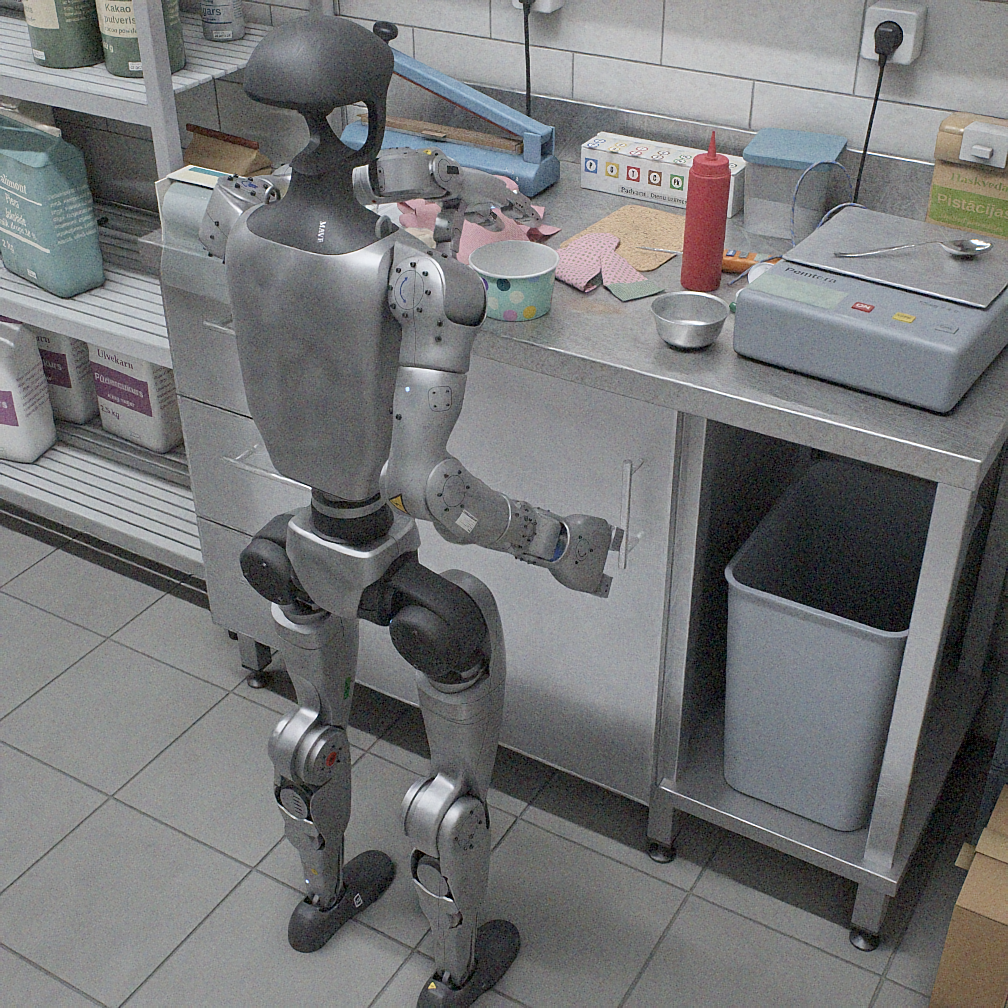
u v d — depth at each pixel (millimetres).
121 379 2800
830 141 1947
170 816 2230
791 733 1899
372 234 1334
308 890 2014
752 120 2046
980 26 1819
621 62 2111
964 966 1837
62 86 2133
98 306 2440
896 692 1748
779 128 1992
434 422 1305
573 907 2071
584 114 2168
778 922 2045
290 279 1348
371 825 2211
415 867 1793
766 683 1875
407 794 1738
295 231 1335
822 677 1816
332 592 1564
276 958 1997
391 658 2179
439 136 2137
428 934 2034
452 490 1327
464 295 1306
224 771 2314
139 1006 1931
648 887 2102
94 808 2246
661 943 2015
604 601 1879
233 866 2142
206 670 2532
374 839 2186
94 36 2188
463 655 1560
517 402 1789
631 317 1749
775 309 1588
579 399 1734
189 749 2359
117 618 2662
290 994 1946
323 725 1837
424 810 1708
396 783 2288
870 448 1517
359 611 1571
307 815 1879
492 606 1586
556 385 1742
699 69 2051
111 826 2213
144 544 2615
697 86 2065
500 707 1694
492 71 2236
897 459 1506
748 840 2179
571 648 1957
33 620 2658
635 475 1746
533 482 1842
